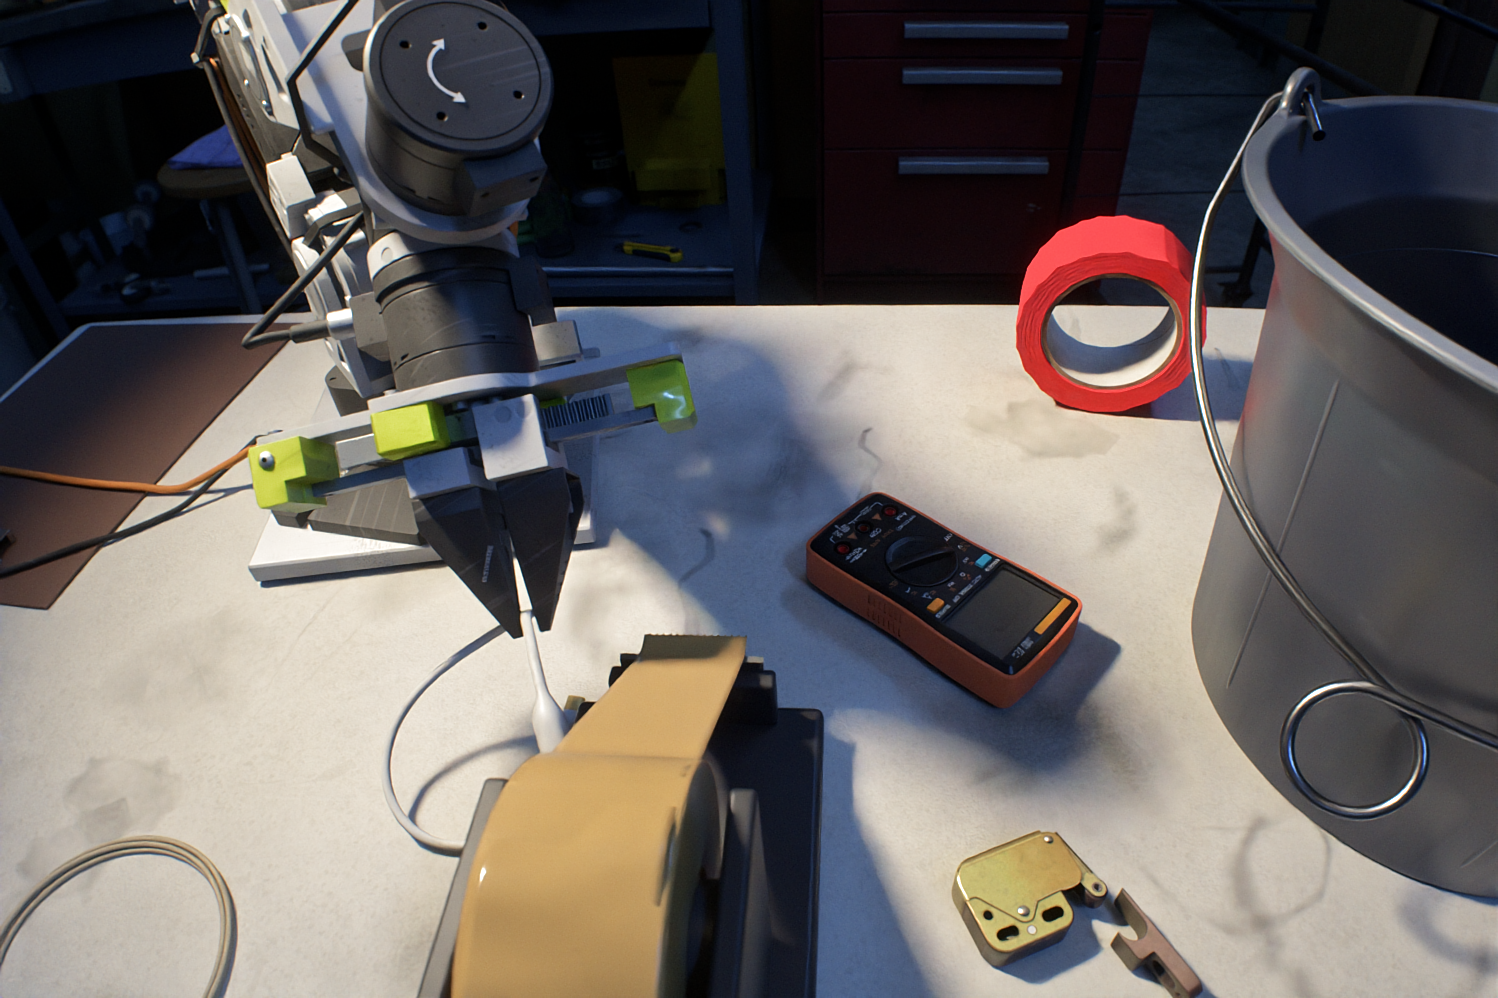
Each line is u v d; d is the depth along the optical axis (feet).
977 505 1.655
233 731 1.331
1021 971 1.028
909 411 1.890
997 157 6.084
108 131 7.786
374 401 1.001
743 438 1.843
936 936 1.066
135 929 1.085
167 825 1.206
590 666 1.406
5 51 4.883
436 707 1.357
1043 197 6.261
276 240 6.785
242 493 1.778
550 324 1.483
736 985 0.655
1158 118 10.332
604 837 0.663
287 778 1.266
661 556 1.588
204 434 1.948
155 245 7.021
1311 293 0.847
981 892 1.049
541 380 1.053
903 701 1.331
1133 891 1.093
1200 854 1.123
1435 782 0.941
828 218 6.488
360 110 0.932
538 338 1.469
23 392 2.131
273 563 1.544
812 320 2.198
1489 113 1.163
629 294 6.187
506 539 1.135
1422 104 1.164
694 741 0.854
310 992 1.030
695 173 6.729
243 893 1.128
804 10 6.877
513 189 0.887
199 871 1.152
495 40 0.857
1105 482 1.690
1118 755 1.244
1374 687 0.905
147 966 1.048
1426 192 1.208
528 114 0.861
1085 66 5.386
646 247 6.479
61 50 5.020
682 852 0.679
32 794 1.242
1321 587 0.972
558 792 0.708
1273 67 11.867
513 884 0.635
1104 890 1.045
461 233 0.968
